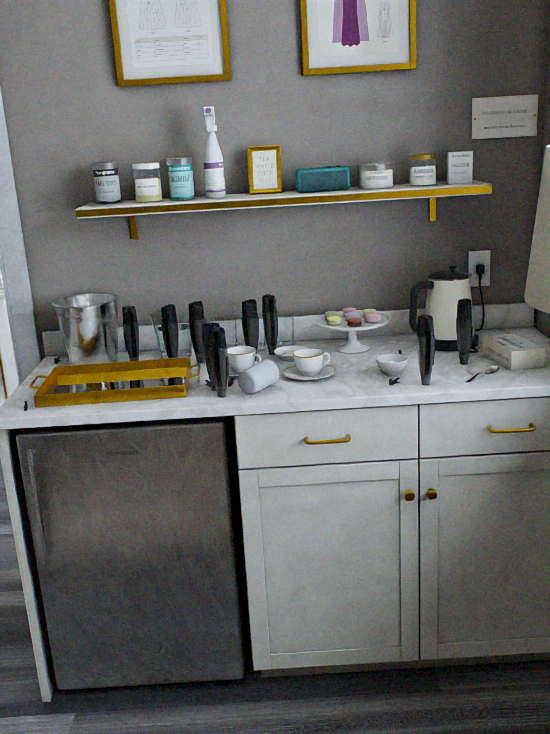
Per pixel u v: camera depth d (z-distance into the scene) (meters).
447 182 2.393
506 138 2.453
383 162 2.406
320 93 2.403
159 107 2.405
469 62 2.386
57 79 2.376
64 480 2.126
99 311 2.375
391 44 2.355
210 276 2.561
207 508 2.159
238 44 2.358
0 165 2.430
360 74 2.390
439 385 2.098
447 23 2.353
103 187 2.339
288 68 2.380
